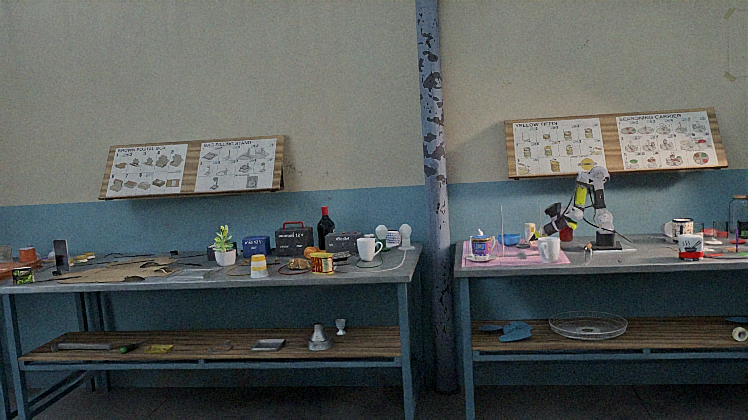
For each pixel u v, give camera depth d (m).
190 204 3.593
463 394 3.390
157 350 2.937
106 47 3.544
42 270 3.327
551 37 3.215
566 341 2.753
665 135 3.112
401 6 3.297
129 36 3.518
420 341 3.428
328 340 2.863
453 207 3.391
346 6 3.335
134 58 3.530
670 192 3.230
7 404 3.067
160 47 3.501
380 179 3.426
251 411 3.347
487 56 3.269
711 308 3.274
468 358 2.766
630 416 3.025
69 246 3.729
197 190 3.387
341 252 2.961
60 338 3.268
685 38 3.130
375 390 3.515
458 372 3.502
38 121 3.656
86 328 3.716
